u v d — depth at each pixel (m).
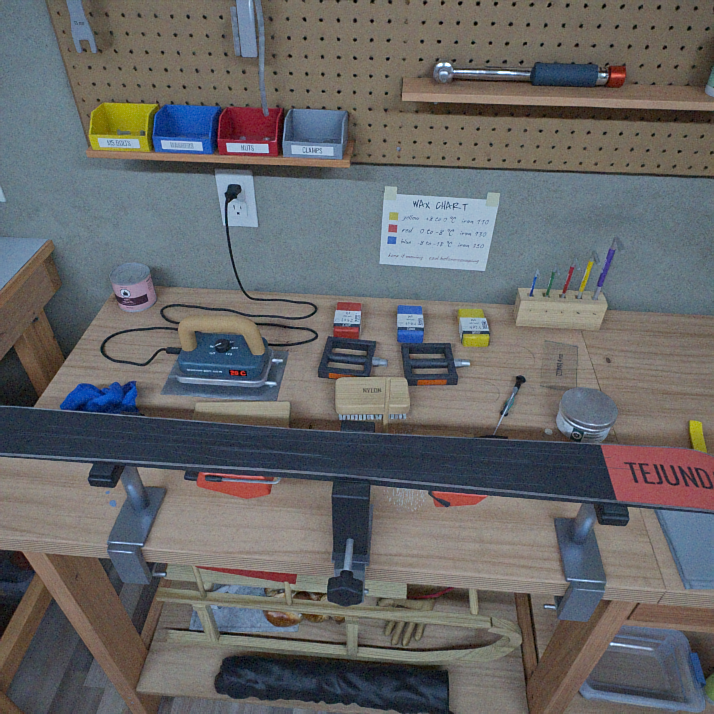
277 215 1.131
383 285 1.215
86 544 0.789
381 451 0.715
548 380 1.030
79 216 1.170
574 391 0.941
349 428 0.747
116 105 0.982
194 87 0.961
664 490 0.674
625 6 0.836
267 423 0.900
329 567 0.774
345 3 0.864
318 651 1.337
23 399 1.549
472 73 0.882
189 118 0.986
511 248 1.134
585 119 0.941
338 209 1.111
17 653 1.324
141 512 0.815
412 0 0.854
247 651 1.362
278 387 1.012
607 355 1.081
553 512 0.827
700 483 0.682
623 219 1.076
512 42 0.878
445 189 1.067
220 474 0.722
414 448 0.719
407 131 0.978
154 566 0.836
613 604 0.871
